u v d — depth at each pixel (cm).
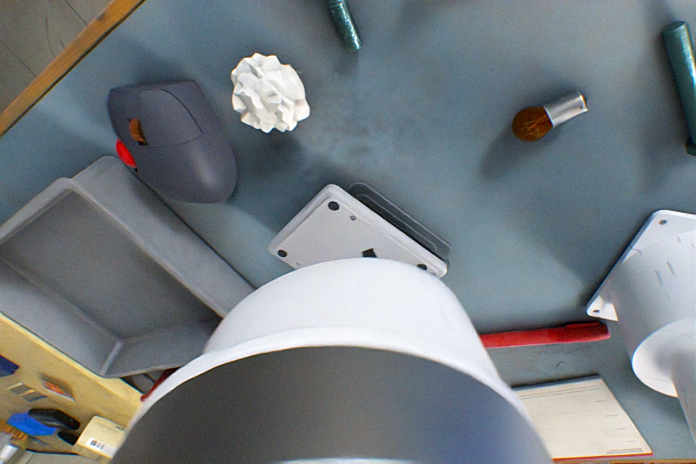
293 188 36.6
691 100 23.6
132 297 55.2
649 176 28.6
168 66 31.3
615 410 47.6
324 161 33.9
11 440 113.6
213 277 42.7
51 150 40.2
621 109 26.1
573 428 52.3
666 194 29.2
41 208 45.9
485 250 36.4
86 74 33.3
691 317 26.1
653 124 26.2
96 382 70.1
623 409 47.8
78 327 61.0
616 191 29.9
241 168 36.4
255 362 5.6
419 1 24.7
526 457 5.0
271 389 5.1
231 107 32.5
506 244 35.5
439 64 26.9
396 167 32.8
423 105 29.0
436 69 27.1
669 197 29.3
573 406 48.9
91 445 79.7
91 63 32.5
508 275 37.8
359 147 32.4
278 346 5.9
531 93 26.7
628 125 26.6
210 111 31.6
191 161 31.0
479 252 36.7
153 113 28.9
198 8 27.8
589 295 37.2
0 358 72.4
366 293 9.2
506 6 23.8
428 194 33.8
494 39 25.1
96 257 50.7
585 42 24.1
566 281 36.7
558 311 39.5
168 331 58.6
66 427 89.1
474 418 5.1
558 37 24.2
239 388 5.2
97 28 30.4
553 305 39.1
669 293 28.0
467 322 9.6
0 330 64.6
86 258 51.4
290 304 9.3
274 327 8.7
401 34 26.1
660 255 30.2
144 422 5.7
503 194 32.3
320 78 29.3
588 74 25.2
